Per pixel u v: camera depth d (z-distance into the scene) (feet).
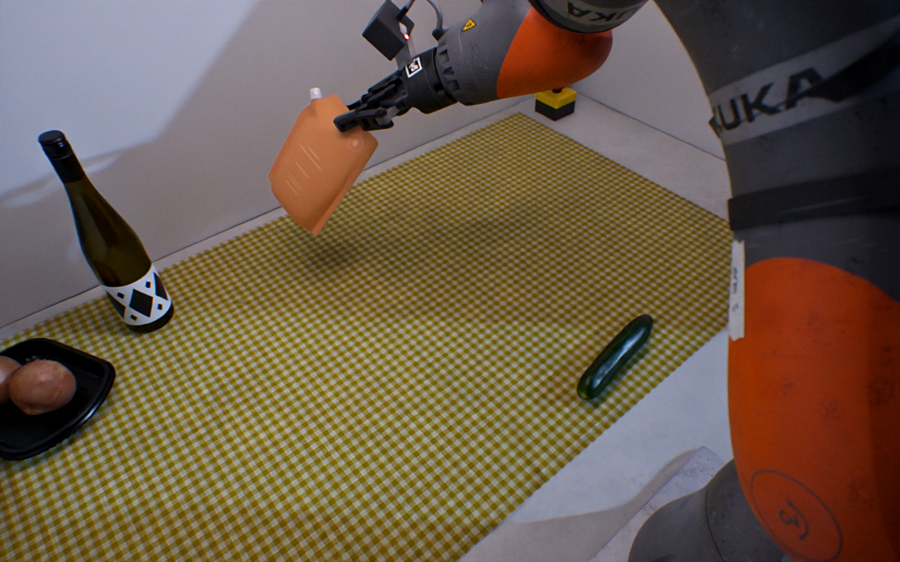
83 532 2.283
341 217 3.716
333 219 3.702
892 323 0.940
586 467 2.474
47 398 2.554
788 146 1.042
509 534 2.273
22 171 2.747
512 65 2.268
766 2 0.983
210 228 3.558
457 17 3.928
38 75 2.591
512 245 3.510
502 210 3.758
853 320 0.966
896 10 0.922
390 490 2.402
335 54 3.484
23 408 2.540
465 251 3.473
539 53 2.207
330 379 2.808
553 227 3.630
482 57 2.294
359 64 3.628
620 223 3.653
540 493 2.393
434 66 2.428
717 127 1.225
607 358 2.732
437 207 3.785
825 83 0.969
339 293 3.227
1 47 2.456
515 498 2.374
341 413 2.670
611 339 2.977
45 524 2.306
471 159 4.190
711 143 4.181
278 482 2.430
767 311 1.089
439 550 2.227
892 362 0.936
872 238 0.960
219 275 3.336
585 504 2.358
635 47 4.302
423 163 4.157
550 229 3.616
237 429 2.612
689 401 2.709
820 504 1.004
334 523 2.304
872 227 0.961
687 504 1.935
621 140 4.367
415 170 4.094
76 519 2.320
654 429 2.604
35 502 2.371
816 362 1.000
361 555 2.215
